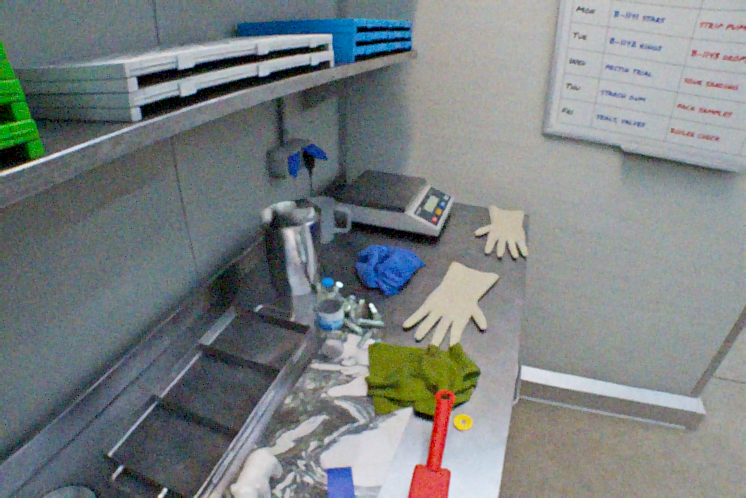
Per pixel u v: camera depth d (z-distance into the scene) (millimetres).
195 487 545
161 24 685
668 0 989
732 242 1230
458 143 1435
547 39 1173
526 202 1448
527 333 1700
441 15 1248
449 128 1421
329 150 1525
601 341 1594
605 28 1086
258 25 846
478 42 1251
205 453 600
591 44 1123
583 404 1713
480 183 1475
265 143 1122
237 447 608
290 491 557
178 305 899
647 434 1572
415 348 839
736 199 1166
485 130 1381
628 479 1396
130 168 702
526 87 1267
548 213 1437
